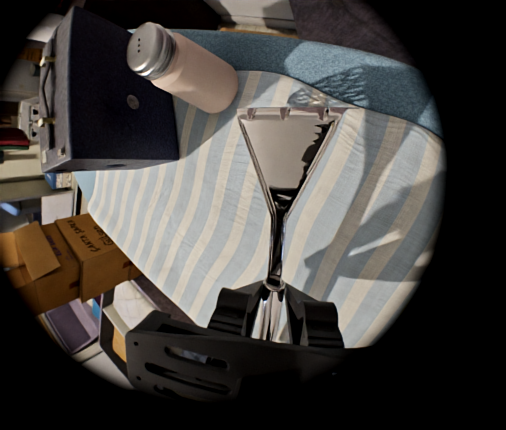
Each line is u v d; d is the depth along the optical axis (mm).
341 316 176
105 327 1936
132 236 348
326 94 172
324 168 178
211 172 246
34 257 869
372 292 160
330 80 169
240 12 997
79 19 163
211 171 246
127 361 94
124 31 208
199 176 256
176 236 288
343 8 374
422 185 136
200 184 257
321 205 182
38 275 805
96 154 171
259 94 204
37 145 2230
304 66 180
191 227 271
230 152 229
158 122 238
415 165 138
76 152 156
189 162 264
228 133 228
